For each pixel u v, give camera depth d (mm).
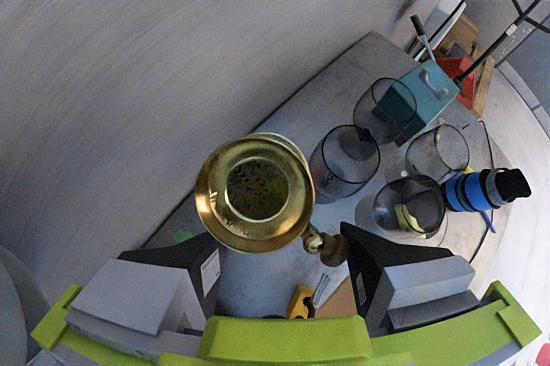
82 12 69
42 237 136
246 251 105
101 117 135
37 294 72
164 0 107
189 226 353
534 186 1259
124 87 136
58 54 74
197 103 225
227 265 340
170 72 164
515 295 1034
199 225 354
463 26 1279
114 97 134
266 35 223
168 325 51
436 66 328
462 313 53
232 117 309
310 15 248
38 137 93
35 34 54
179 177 307
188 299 67
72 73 91
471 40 1321
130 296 55
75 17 68
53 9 54
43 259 147
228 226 116
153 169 241
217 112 270
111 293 54
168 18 121
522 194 181
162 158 242
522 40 1064
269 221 121
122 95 139
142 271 66
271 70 293
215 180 113
